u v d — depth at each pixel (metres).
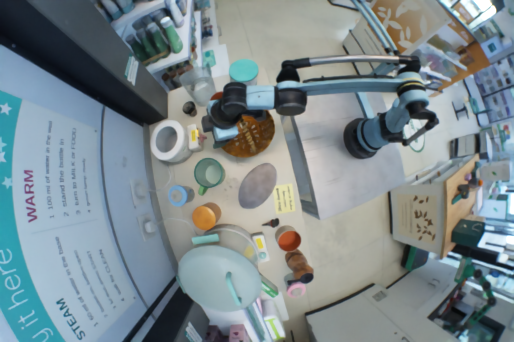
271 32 1.673
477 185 0.675
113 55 0.237
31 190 0.083
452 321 0.549
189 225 0.612
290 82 0.294
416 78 0.189
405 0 0.534
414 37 0.690
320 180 0.626
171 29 0.380
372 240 1.585
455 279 0.678
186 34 0.512
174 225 0.607
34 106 0.084
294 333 1.436
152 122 0.619
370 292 1.359
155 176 0.614
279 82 0.314
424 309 0.779
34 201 0.086
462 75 0.938
